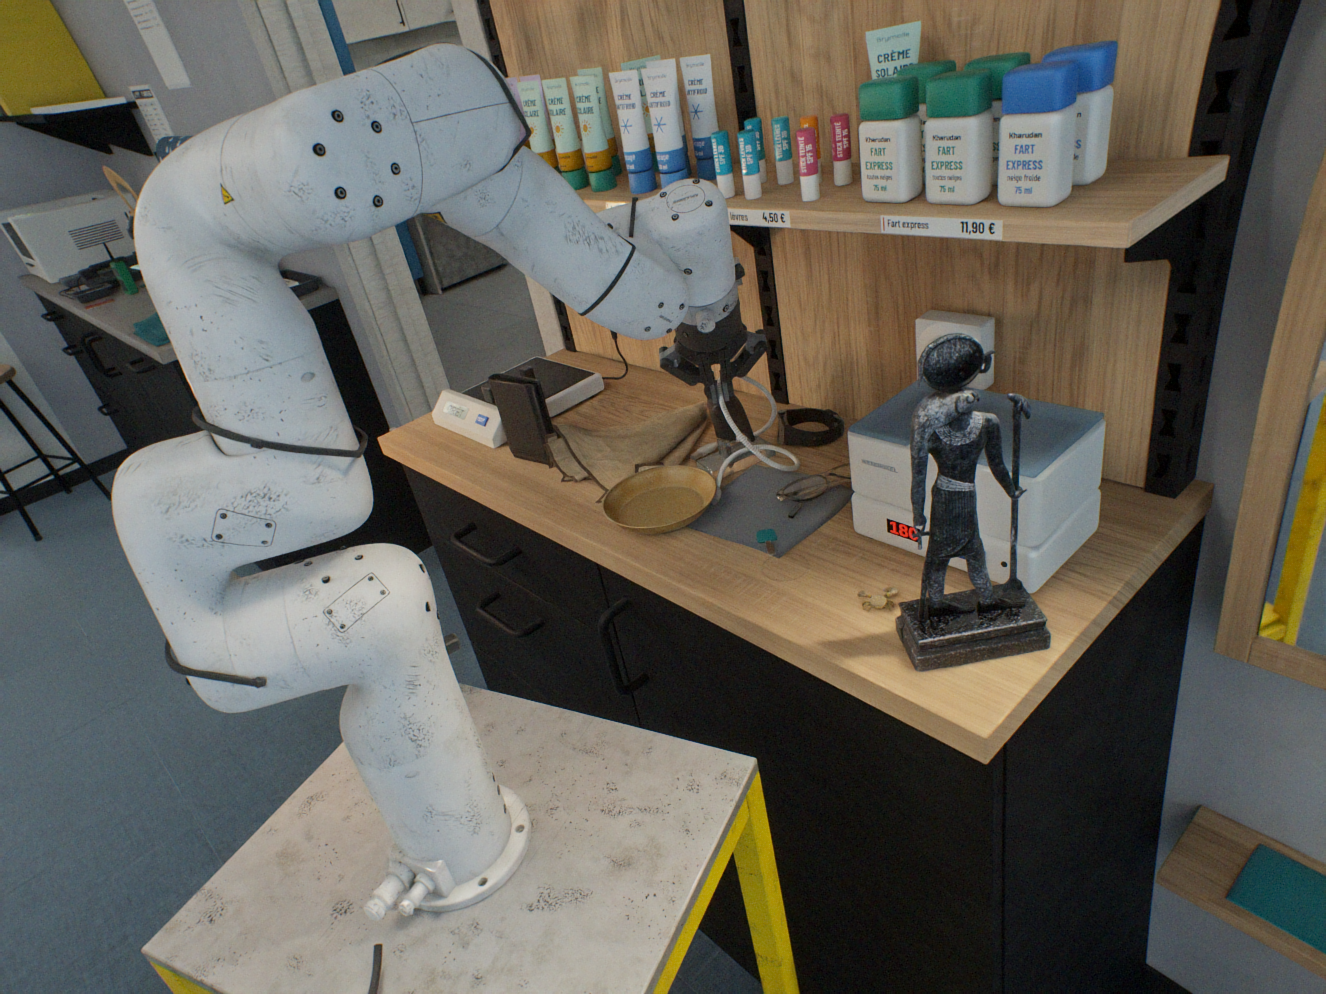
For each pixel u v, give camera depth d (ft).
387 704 2.102
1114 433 3.090
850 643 2.738
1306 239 2.385
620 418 4.485
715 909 4.638
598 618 4.000
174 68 8.608
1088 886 3.464
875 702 2.621
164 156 8.918
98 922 6.300
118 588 10.368
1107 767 3.208
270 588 2.026
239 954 2.438
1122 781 3.391
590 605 3.998
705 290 2.886
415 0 17.630
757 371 4.285
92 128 10.139
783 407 4.227
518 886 2.438
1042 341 3.124
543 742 2.882
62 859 6.880
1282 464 2.672
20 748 8.154
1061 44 2.649
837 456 3.730
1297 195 2.561
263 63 7.049
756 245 3.851
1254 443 2.698
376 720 2.123
